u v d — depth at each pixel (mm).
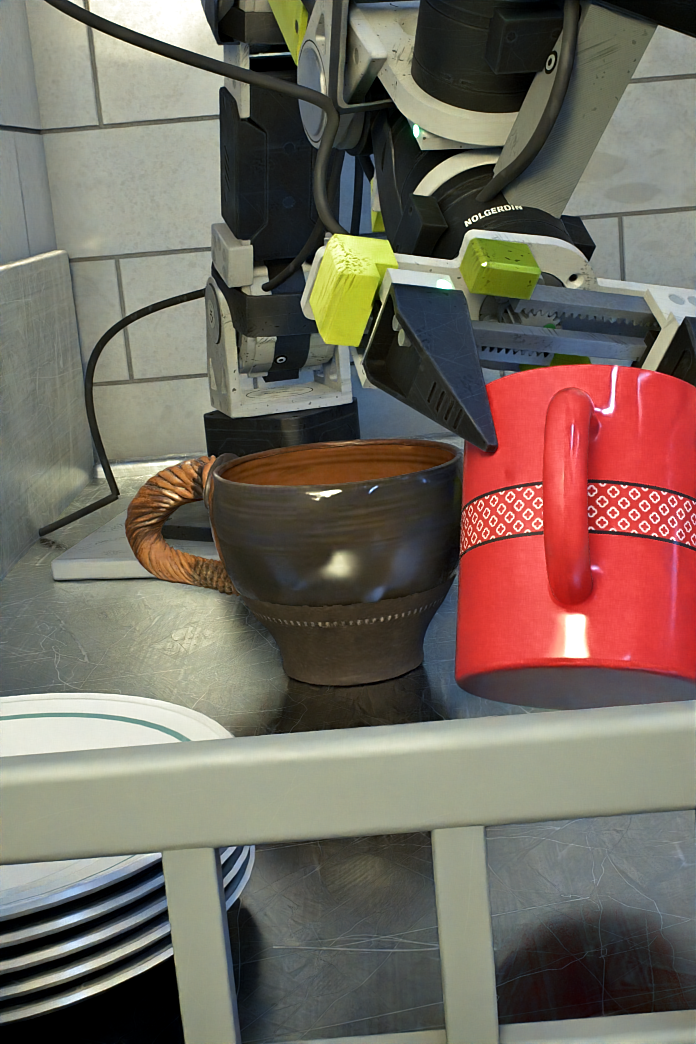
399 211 589
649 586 427
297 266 833
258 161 824
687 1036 337
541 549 433
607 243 1156
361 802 321
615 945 417
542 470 440
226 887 435
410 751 319
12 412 933
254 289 866
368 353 489
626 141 1138
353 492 601
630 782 321
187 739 481
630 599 424
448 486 623
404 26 589
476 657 440
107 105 1134
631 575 427
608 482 434
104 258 1164
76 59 1126
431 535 618
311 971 417
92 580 859
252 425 899
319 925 442
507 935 428
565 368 446
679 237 1155
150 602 803
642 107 1131
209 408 1190
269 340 872
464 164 551
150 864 391
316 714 615
